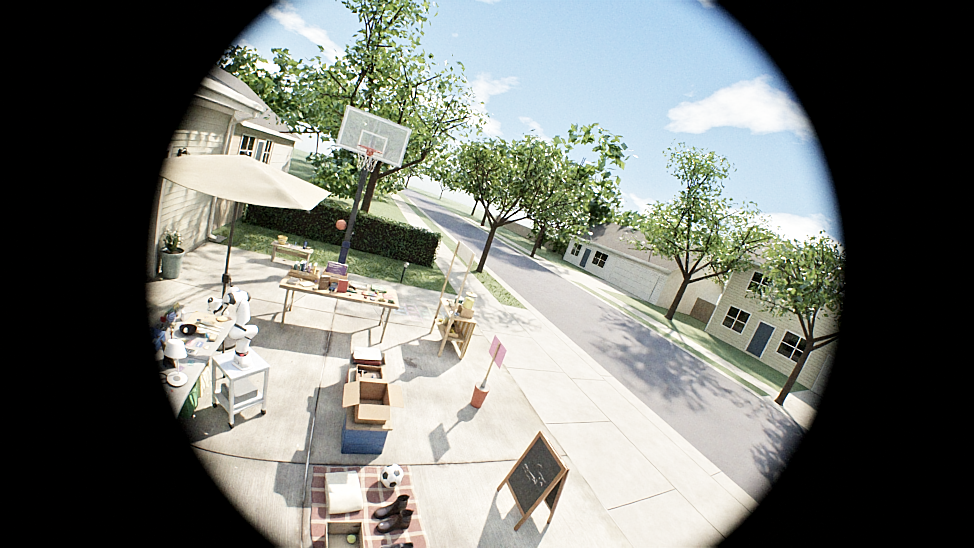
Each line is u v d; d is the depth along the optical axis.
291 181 3.568
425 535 2.369
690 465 4.575
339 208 9.232
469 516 2.703
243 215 8.337
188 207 4.915
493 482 3.199
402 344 5.350
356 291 4.910
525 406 4.838
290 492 2.264
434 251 10.915
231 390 2.455
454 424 3.896
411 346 5.393
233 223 3.266
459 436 3.718
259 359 2.806
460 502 2.823
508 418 4.398
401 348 5.213
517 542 2.578
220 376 3.079
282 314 4.387
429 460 3.201
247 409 2.858
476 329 7.126
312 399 3.391
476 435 3.838
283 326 4.510
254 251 6.742
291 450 2.659
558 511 3.066
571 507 3.167
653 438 5.086
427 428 3.659
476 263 14.731
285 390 3.343
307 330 4.671
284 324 4.570
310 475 2.503
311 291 4.413
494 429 4.066
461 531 2.525
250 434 2.607
